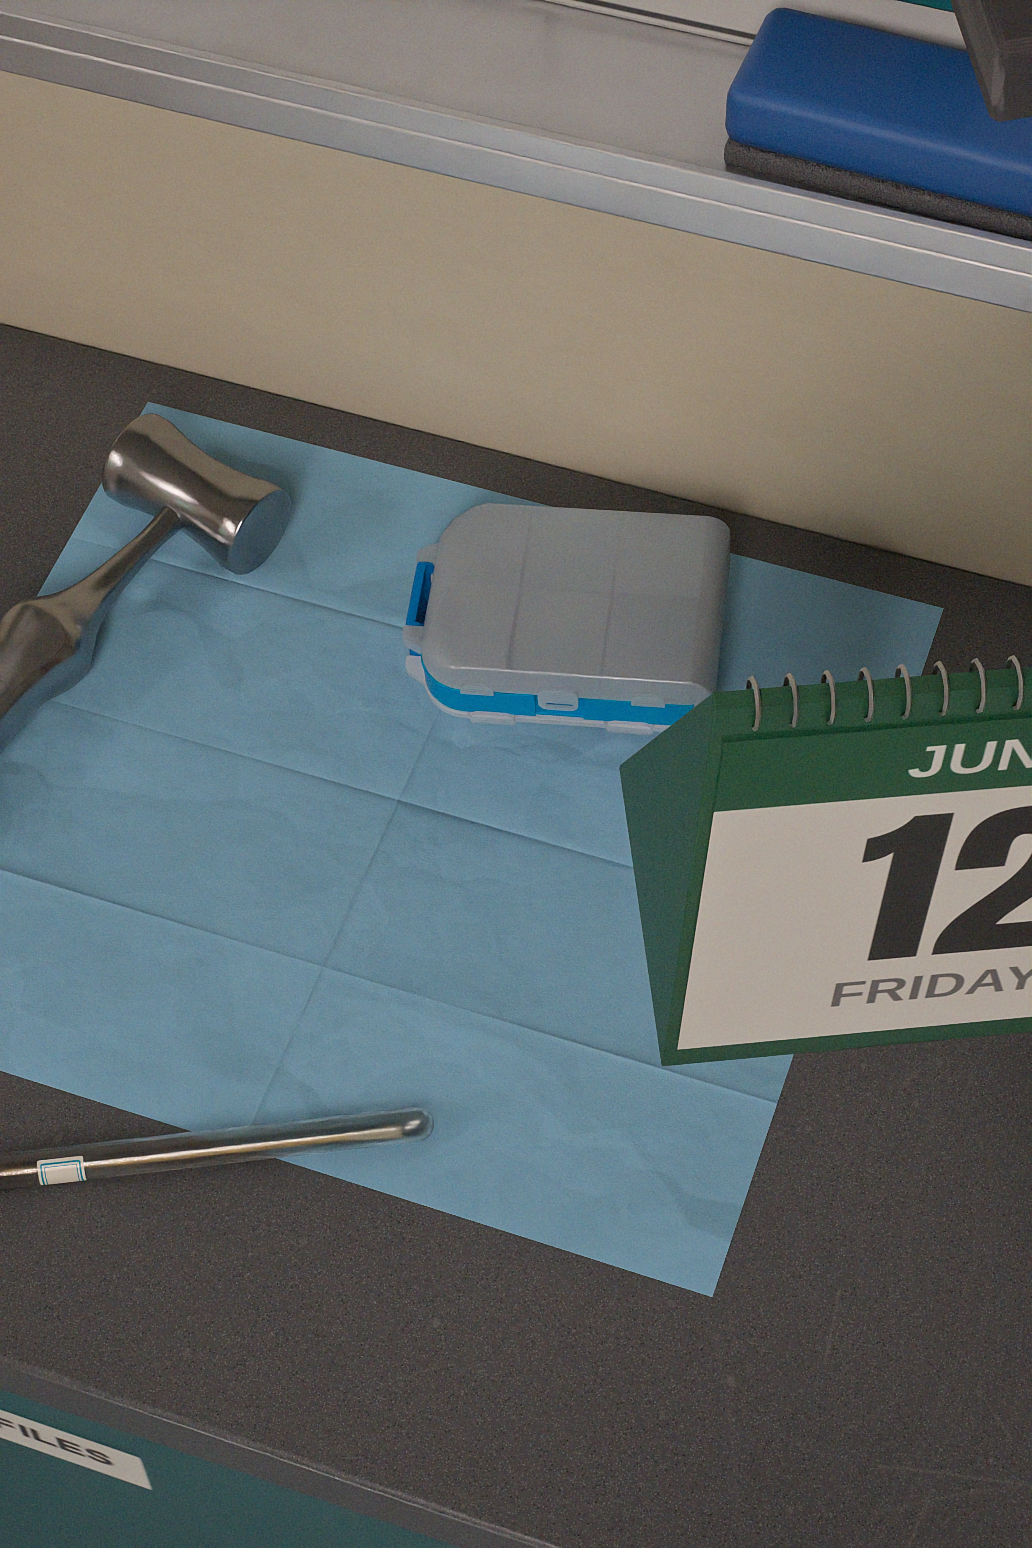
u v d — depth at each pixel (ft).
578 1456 2.780
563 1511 2.748
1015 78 1.358
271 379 3.600
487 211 3.209
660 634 3.184
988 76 1.371
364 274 3.372
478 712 3.240
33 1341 2.862
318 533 3.472
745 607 3.391
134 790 3.254
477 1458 2.781
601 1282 2.887
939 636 3.361
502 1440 2.791
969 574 3.416
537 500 3.497
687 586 3.222
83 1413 2.895
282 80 2.752
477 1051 3.045
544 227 3.198
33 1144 2.992
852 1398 2.809
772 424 3.335
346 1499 2.821
